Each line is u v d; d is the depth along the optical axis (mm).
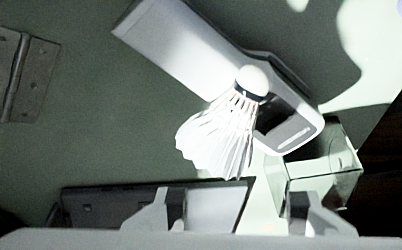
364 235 2020
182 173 506
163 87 395
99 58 359
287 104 356
